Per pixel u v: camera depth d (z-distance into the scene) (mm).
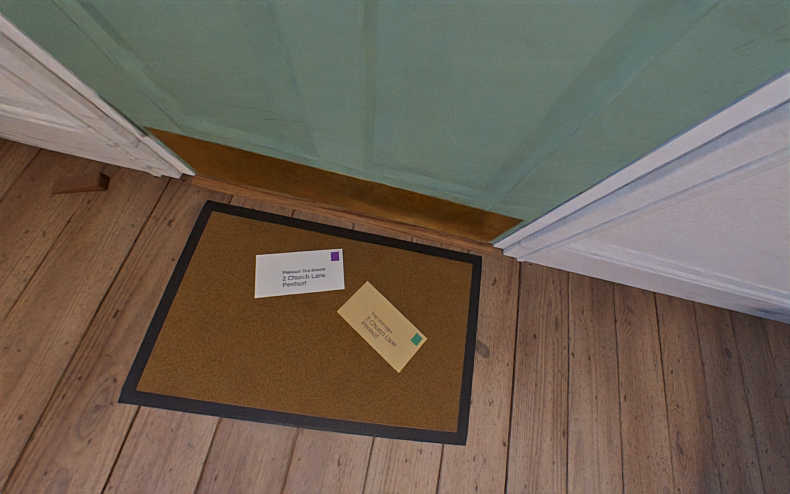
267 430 530
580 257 651
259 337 572
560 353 698
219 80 343
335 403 561
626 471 635
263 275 612
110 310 540
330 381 573
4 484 434
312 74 305
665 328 784
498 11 214
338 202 660
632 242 561
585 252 615
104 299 550
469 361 643
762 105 234
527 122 320
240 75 329
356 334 612
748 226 420
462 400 612
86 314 530
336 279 640
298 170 536
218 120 433
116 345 524
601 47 224
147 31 288
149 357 524
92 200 597
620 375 711
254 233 638
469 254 735
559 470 609
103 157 598
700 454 683
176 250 600
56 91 384
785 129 233
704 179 315
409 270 682
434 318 657
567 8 202
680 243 523
